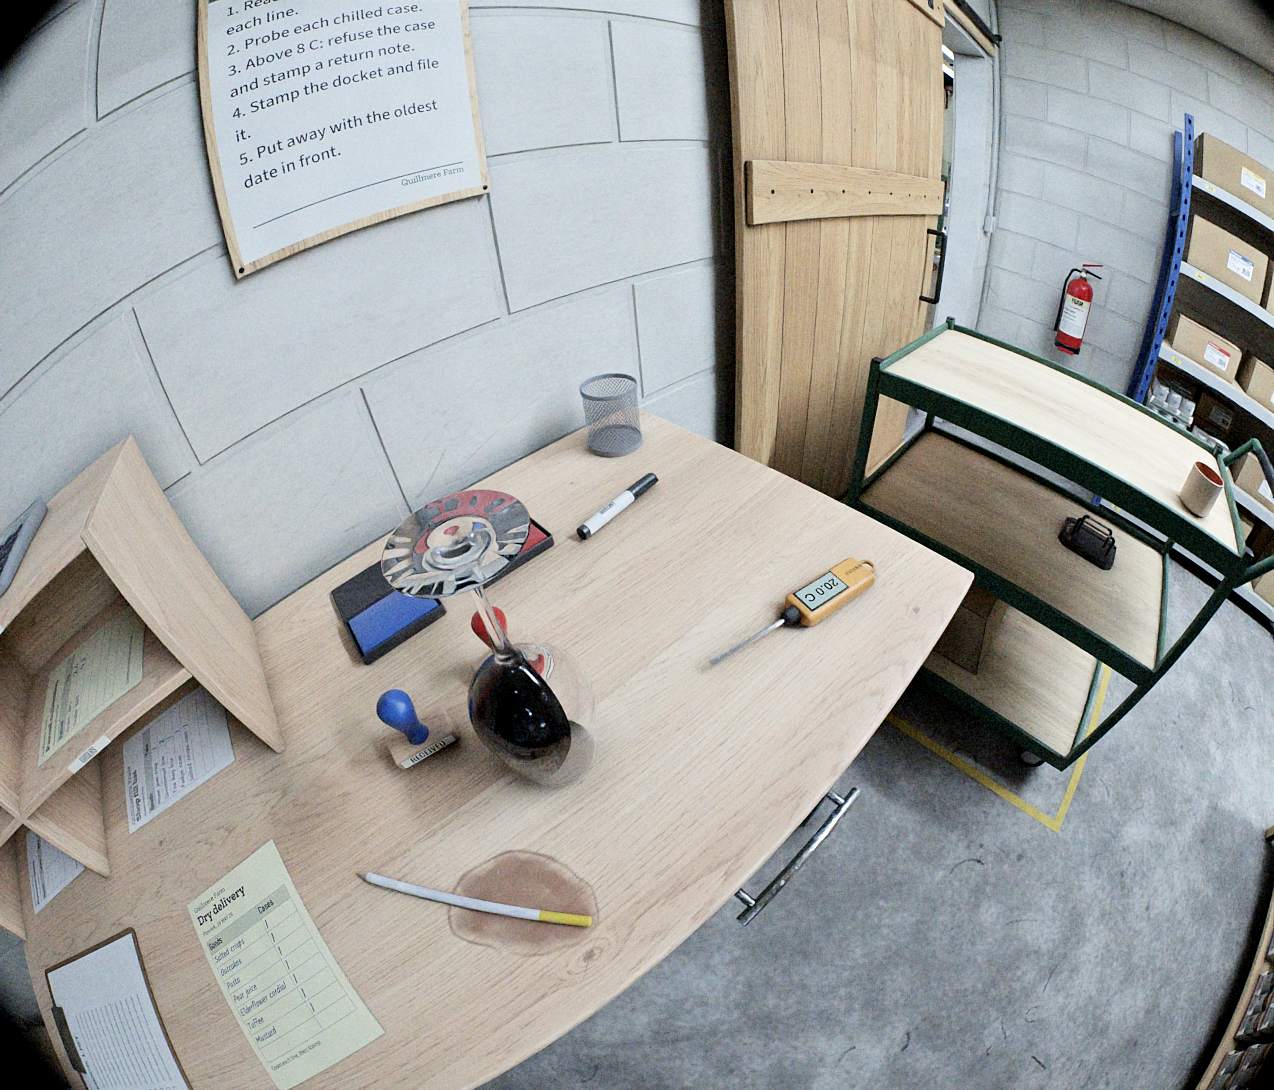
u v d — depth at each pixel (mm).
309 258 416
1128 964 572
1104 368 1859
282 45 231
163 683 277
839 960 853
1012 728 1073
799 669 450
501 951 276
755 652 468
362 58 305
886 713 409
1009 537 1055
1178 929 560
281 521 533
